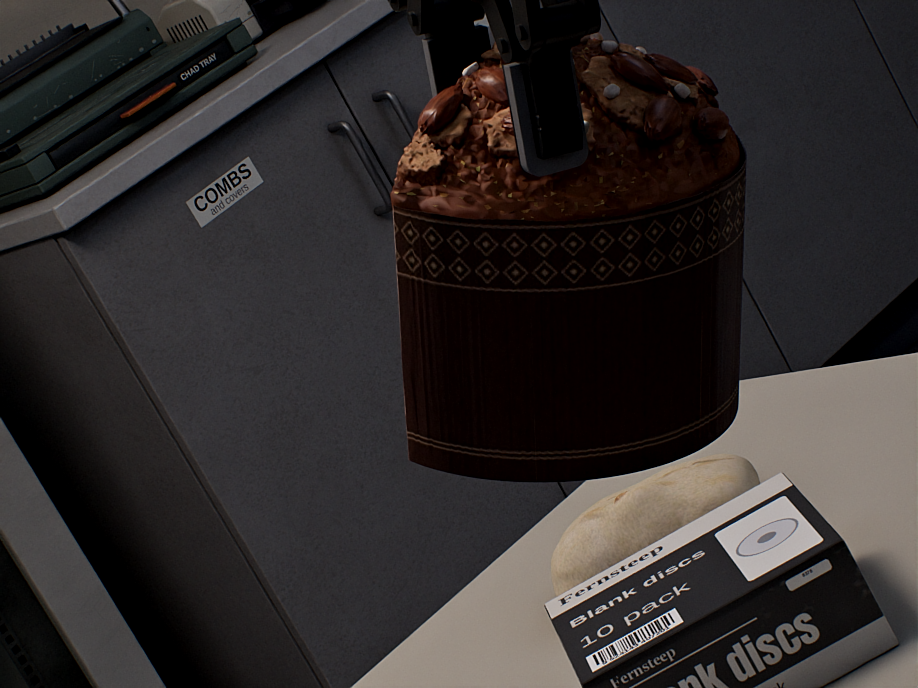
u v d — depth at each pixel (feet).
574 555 4.815
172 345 10.205
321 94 10.770
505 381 2.892
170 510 10.551
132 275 10.134
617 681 4.046
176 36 11.555
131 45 11.180
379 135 10.923
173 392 10.183
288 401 10.498
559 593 4.836
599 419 2.910
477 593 5.279
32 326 10.494
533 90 2.745
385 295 10.846
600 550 4.800
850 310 12.471
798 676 4.077
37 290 10.311
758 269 12.140
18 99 10.827
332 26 10.742
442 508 10.894
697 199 2.873
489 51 2.963
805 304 12.296
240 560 10.389
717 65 12.135
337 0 11.396
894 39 12.875
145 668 10.094
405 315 2.924
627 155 2.848
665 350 2.912
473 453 2.941
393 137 10.966
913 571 4.310
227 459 10.295
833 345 12.375
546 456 2.922
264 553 10.346
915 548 4.390
